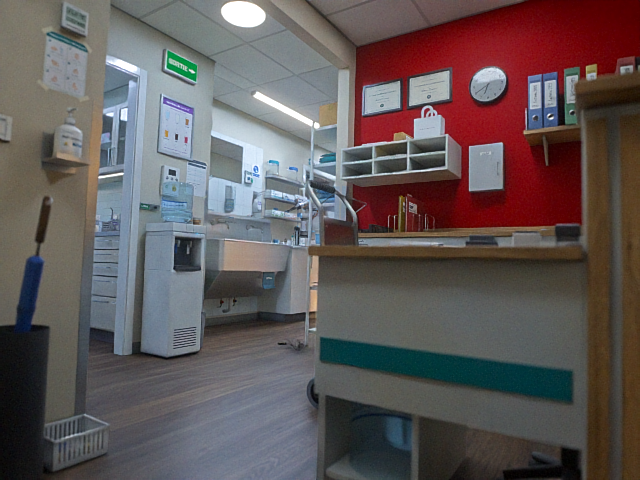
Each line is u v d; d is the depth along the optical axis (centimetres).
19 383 122.0
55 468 133.4
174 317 296.8
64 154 143.3
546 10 269.0
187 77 345.4
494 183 273.0
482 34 290.2
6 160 138.5
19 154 141.7
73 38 156.7
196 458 147.0
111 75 409.8
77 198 158.1
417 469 112.8
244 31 325.7
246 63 378.6
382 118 327.7
